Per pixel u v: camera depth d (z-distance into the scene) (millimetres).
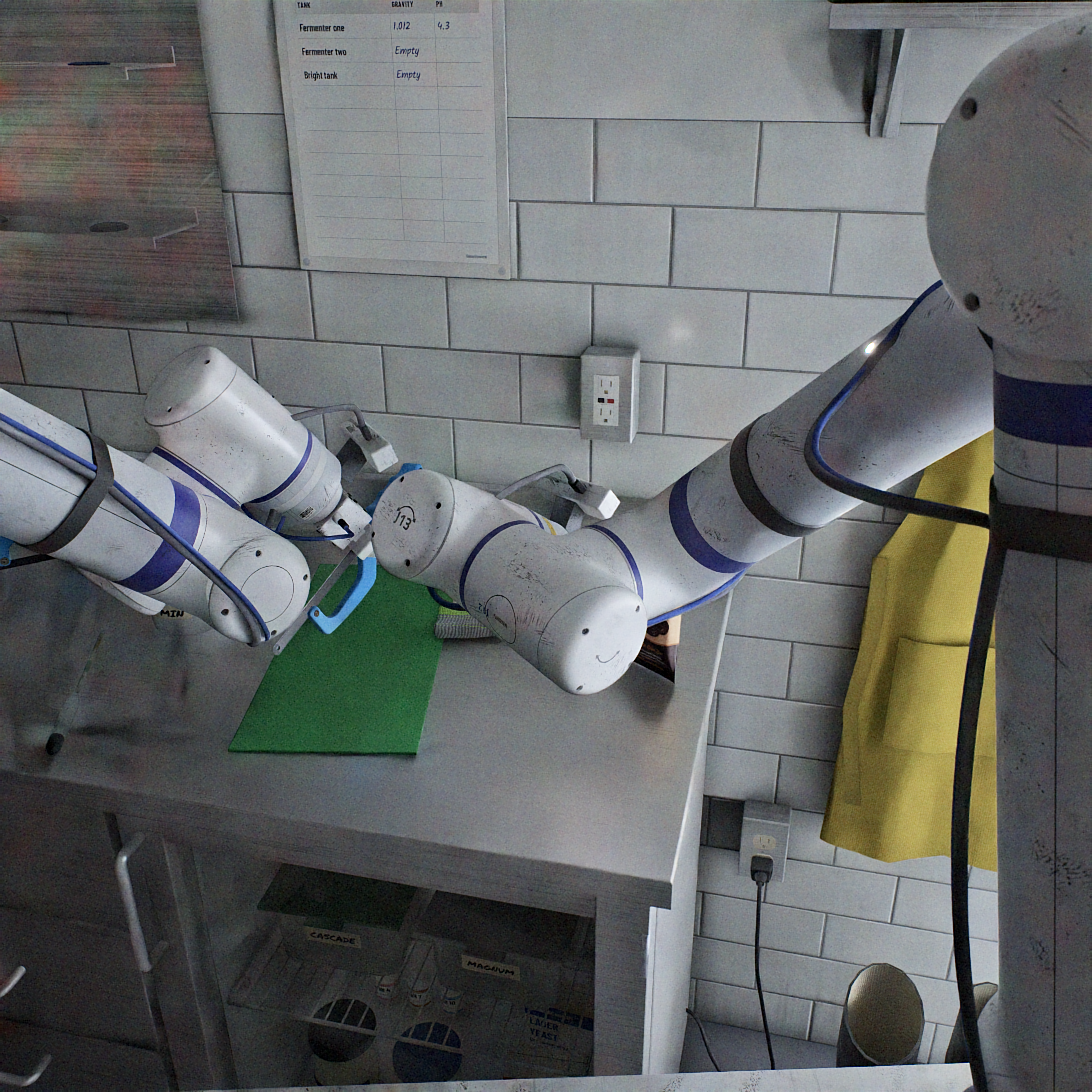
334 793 1095
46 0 1399
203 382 1014
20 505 781
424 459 1571
